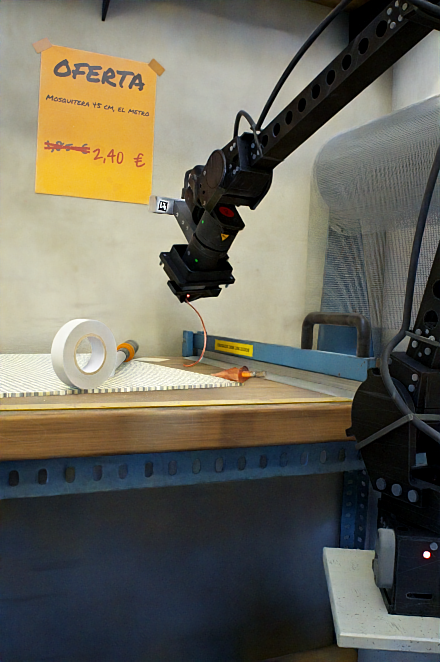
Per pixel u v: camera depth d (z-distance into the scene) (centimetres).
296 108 71.0
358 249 129.3
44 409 53.8
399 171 100.5
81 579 114.0
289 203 127.6
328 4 127.6
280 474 66.0
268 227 125.9
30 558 109.9
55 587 112.0
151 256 116.1
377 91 135.2
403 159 97.2
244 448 64.0
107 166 111.6
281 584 132.1
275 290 127.4
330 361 76.3
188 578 123.0
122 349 91.6
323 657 116.8
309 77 128.0
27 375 74.6
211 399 65.0
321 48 128.8
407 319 54.4
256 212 124.6
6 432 51.1
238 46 121.0
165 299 117.7
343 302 128.5
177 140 116.9
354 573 57.3
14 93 104.3
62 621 112.9
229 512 125.9
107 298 113.1
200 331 117.4
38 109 106.1
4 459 51.2
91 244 111.3
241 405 61.8
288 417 62.3
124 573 117.4
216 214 87.5
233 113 121.3
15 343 106.9
